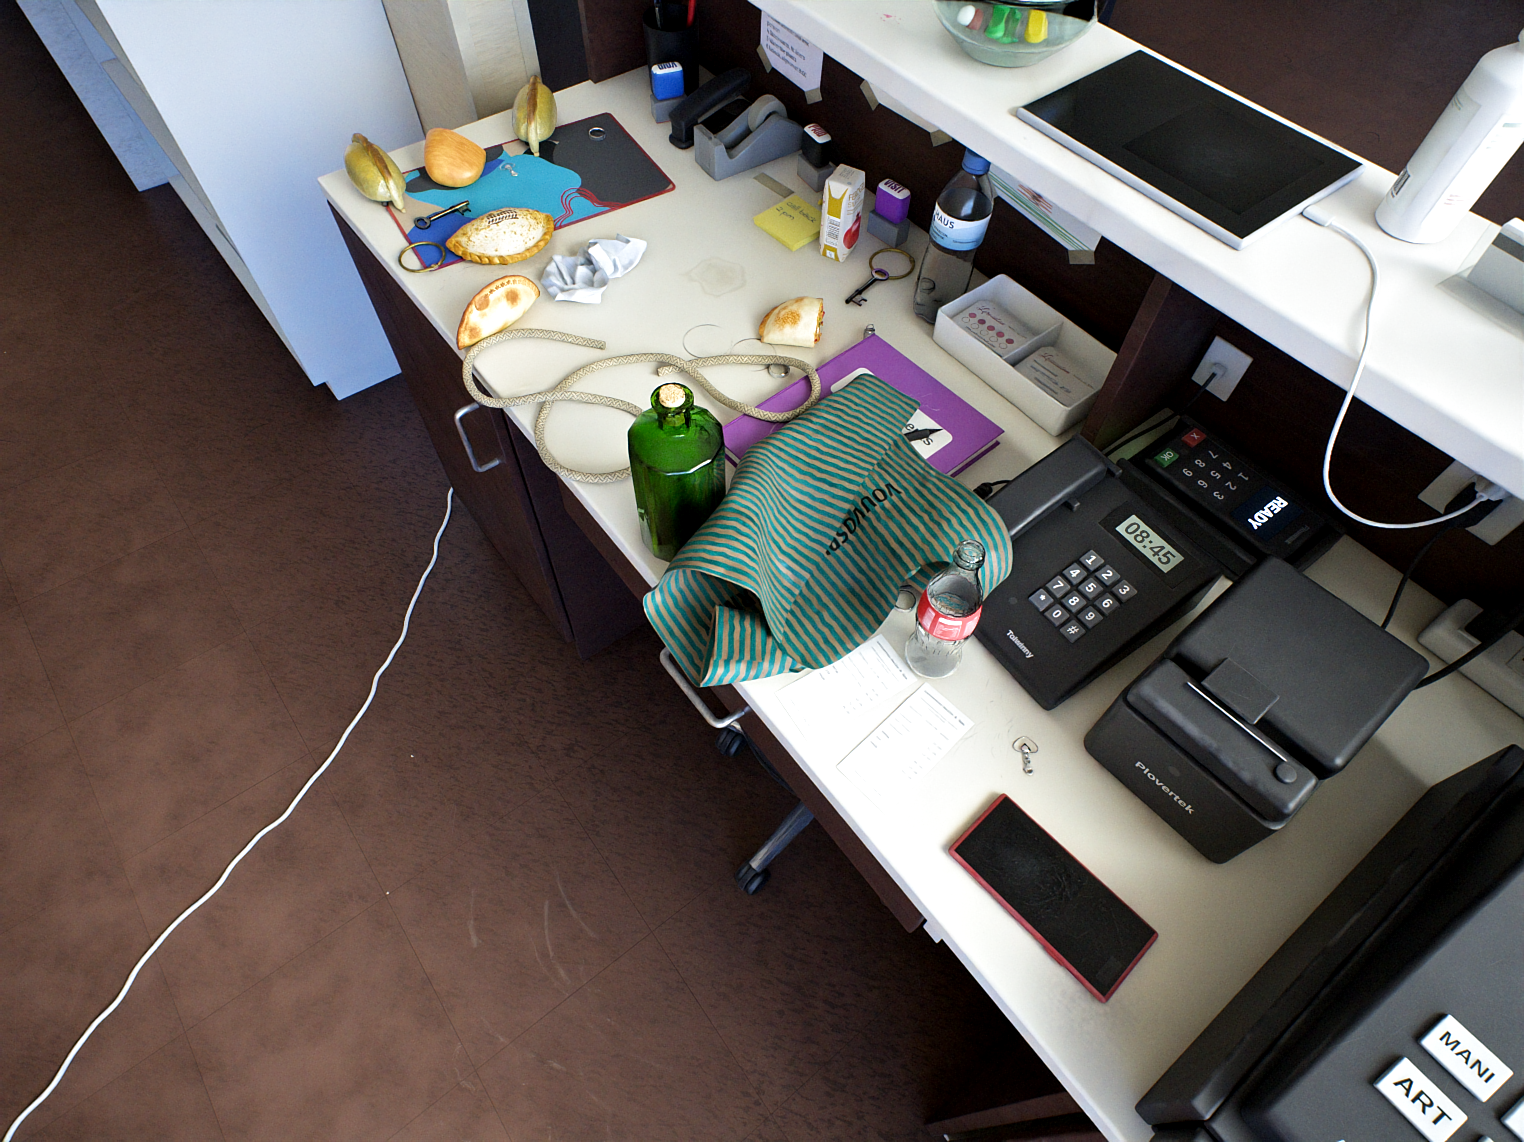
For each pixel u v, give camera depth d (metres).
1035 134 0.797
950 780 0.770
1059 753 0.786
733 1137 1.271
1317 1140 0.520
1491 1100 0.513
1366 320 0.660
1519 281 0.658
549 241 1.163
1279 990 0.603
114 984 1.371
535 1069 1.313
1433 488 0.827
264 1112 1.283
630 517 0.920
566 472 0.940
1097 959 0.685
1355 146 2.636
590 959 1.394
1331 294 0.684
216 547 1.808
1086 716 0.806
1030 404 0.990
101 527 1.830
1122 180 0.758
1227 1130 0.550
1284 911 0.717
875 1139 1.273
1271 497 0.888
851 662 0.830
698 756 1.579
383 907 1.433
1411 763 0.787
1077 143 0.776
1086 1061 0.656
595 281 1.092
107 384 2.046
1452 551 0.849
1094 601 0.819
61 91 2.676
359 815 1.513
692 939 1.412
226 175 1.579
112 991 1.366
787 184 1.239
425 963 1.389
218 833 1.495
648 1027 1.344
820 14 0.908
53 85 2.692
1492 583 0.835
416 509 1.868
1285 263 0.703
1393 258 0.707
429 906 1.435
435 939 1.408
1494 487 0.746
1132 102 0.809
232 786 1.539
